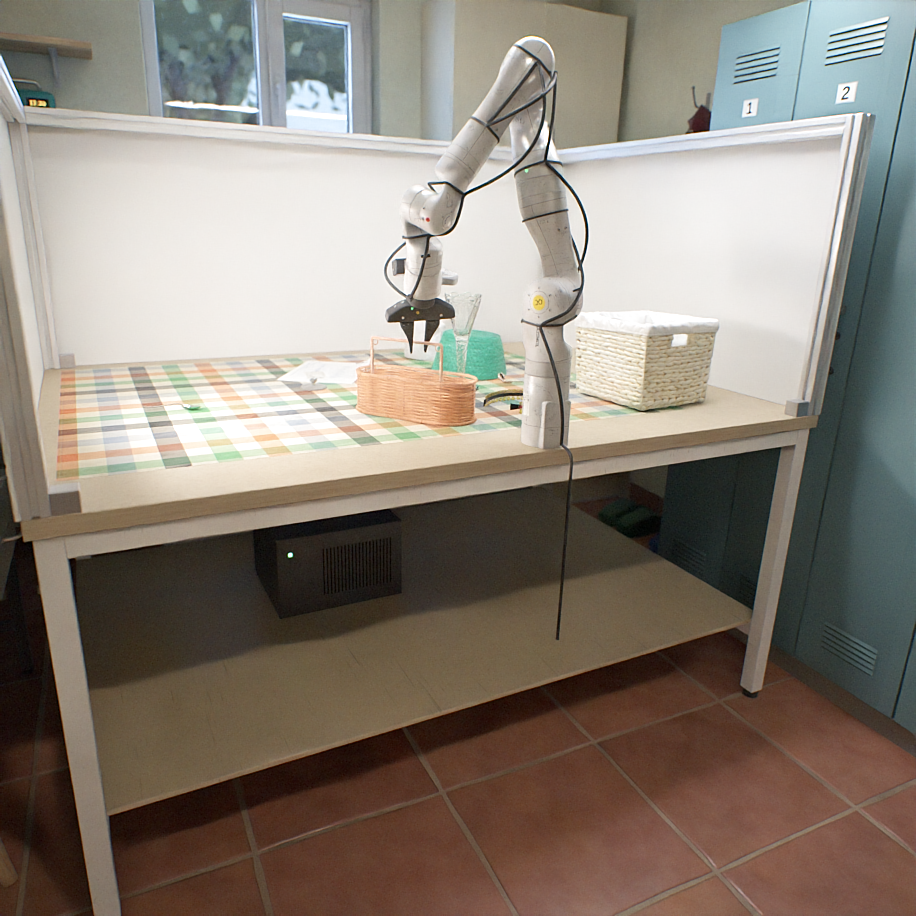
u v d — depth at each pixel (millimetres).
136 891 1398
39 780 1660
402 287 2483
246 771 1392
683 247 2119
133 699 1581
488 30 2799
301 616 1930
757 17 1956
